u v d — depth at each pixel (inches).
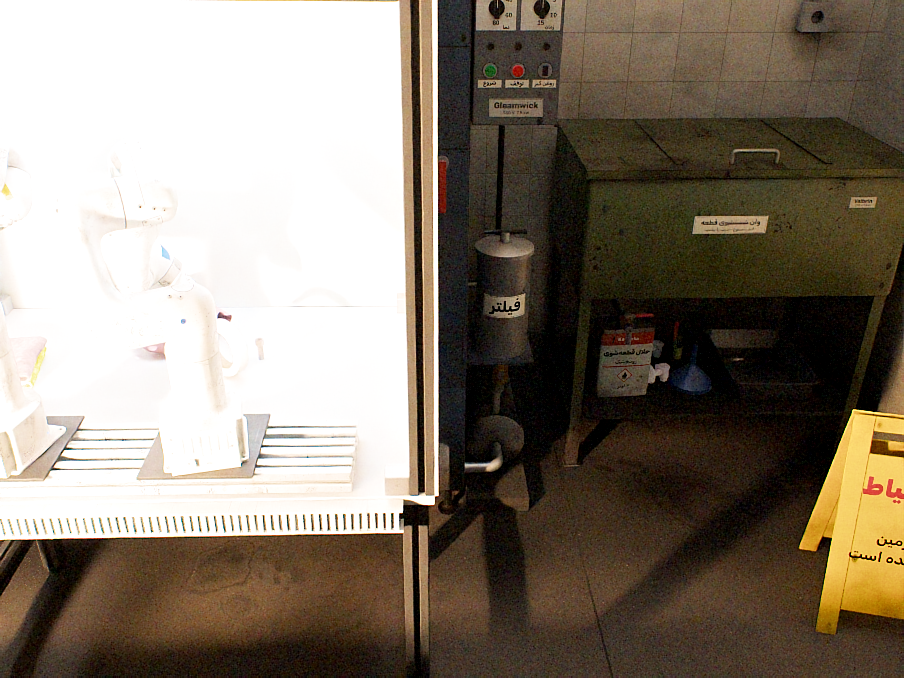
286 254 74.60
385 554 90.89
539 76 73.21
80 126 68.89
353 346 70.43
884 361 107.06
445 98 73.42
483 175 112.80
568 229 98.61
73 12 64.87
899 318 103.61
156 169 52.45
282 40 66.24
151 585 86.69
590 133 99.76
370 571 88.63
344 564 89.52
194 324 49.38
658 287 93.68
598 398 105.24
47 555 87.19
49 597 85.19
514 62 72.57
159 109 68.44
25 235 73.08
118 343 47.77
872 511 78.22
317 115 69.02
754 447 108.84
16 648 79.53
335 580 87.45
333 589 86.34
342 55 66.90
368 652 79.30
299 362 68.00
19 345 67.42
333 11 65.36
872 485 77.68
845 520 78.91
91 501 52.60
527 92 73.80
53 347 69.89
